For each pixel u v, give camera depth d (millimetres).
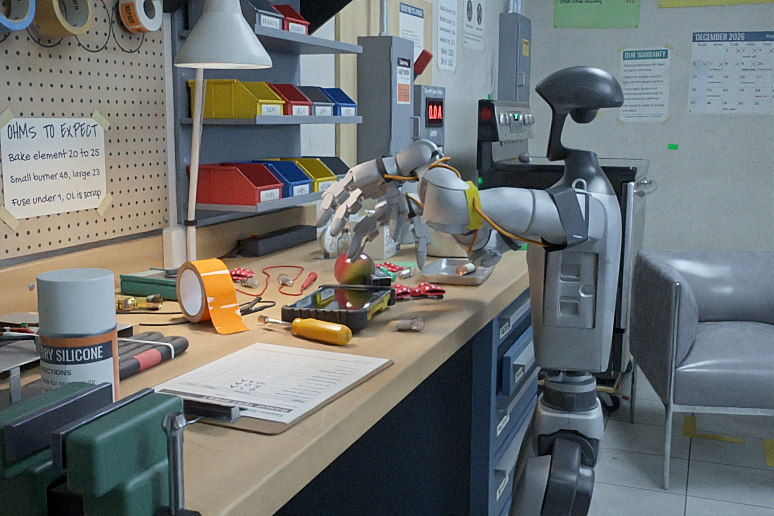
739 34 4869
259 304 1584
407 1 3242
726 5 4872
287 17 1981
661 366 2940
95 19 1628
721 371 2859
